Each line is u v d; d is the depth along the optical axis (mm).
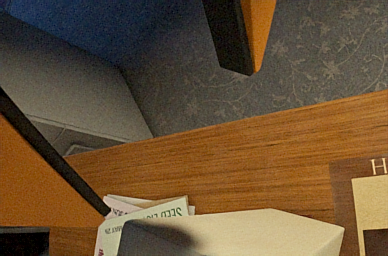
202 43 1364
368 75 936
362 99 277
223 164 350
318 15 1075
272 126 326
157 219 153
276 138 320
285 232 187
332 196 276
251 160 331
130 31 1684
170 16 1522
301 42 1095
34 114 883
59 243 498
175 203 361
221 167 351
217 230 157
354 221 260
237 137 347
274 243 151
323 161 288
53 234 513
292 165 305
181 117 1344
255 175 325
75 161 513
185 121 1327
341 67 993
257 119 337
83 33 1982
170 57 1459
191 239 129
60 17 2253
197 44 1379
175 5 1520
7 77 891
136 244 131
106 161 466
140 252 129
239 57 69
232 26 63
